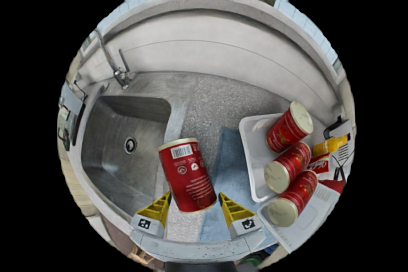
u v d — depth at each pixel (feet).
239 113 0.809
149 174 1.078
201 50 0.670
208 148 0.700
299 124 0.374
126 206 0.526
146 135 1.244
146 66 0.845
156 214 0.255
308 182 0.287
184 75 0.897
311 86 0.561
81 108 0.599
